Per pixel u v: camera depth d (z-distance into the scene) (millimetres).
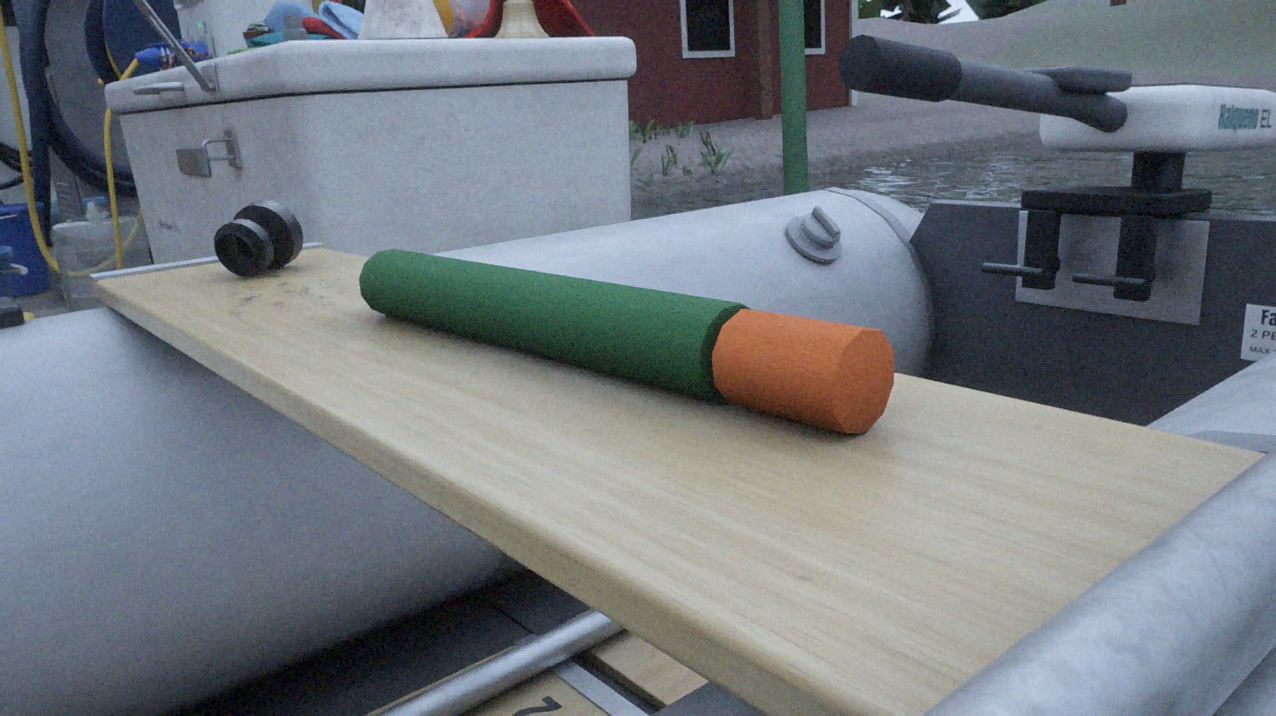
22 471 604
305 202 1134
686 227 1050
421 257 520
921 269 1184
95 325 705
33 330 691
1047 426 323
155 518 639
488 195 1260
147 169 1713
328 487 713
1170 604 163
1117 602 162
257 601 693
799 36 2610
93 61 2560
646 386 394
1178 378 975
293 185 1152
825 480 290
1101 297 1016
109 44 2356
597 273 928
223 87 1231
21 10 3185
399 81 1141
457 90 1202
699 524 265
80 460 624
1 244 2790
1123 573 174
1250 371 511
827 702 190
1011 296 1101
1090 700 140
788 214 1141
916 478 287
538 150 1296
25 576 594
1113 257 997
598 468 310
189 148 1450
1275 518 191
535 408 375
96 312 730
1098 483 276
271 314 586
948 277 1161
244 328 551
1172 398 985
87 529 615
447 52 1172
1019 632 205
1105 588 169
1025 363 1106
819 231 1075
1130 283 890
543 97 1285
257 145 1218
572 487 296
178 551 649
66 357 666
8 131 4540
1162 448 298
